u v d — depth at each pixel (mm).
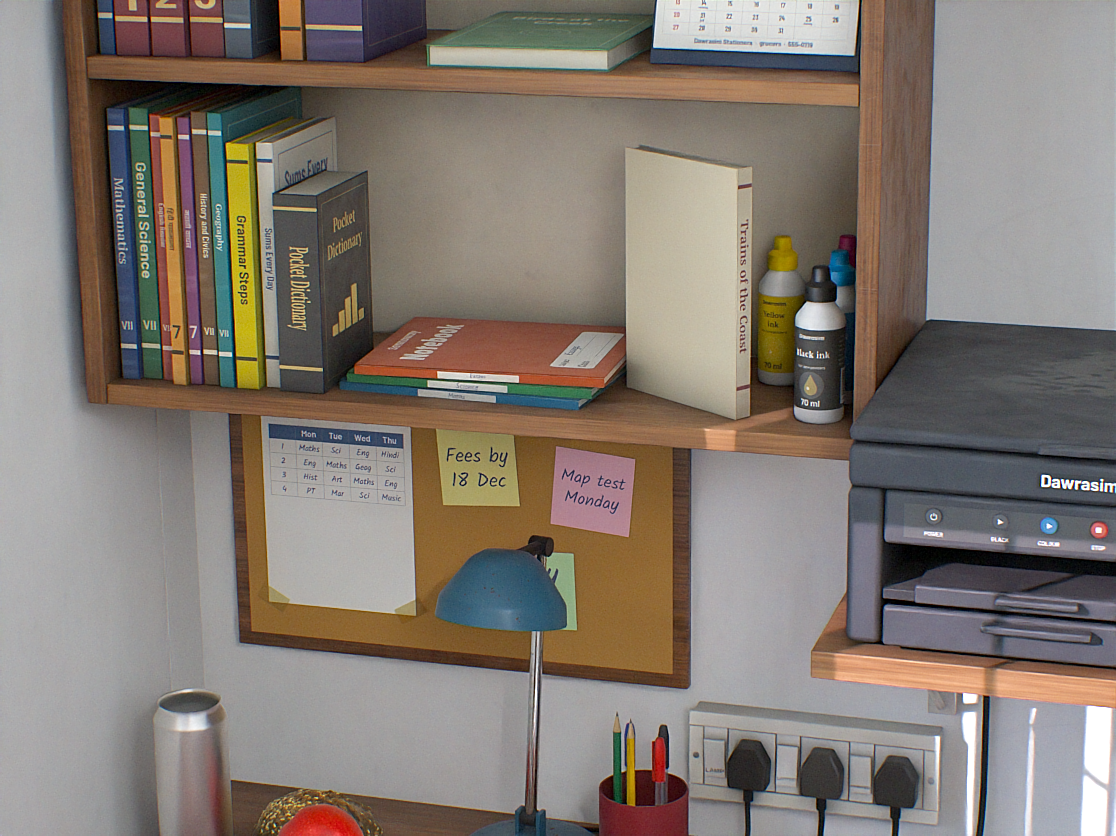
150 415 2380
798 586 2325
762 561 2329
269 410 2167
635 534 2343
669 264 2105
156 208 2174
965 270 2202
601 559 2360
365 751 2505
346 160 2335
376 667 2476
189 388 2190
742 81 1971
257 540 2461
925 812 2314
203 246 2165
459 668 2450
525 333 2253
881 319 2004
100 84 2157
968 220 2190
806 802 2346
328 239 2150
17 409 2139
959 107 2166
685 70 2021
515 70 2031
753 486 2312
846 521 2295
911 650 1914
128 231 2183
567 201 2283
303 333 2157
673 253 2099
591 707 2420
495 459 2364
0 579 2131
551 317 2317
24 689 2185
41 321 2167
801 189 2217
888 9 1936
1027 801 2316
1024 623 1868
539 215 2295
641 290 2139
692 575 2353
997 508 1857
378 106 2312
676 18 2045
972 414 1899
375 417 2139
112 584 2329
